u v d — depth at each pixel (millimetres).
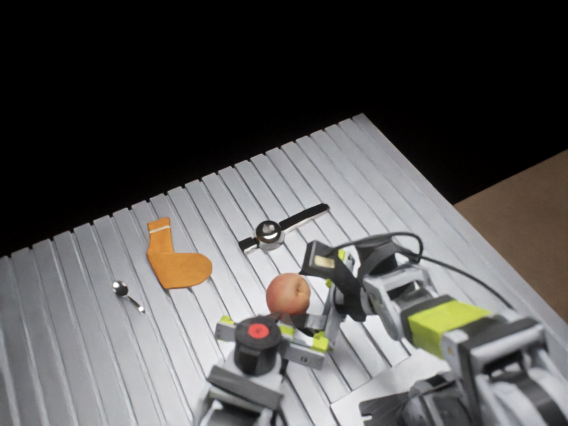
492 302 875
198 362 823
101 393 781
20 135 833
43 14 709
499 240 1991
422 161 1656
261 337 548
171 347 827
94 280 908
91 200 1026
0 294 892
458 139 1668
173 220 993
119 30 783
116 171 1000
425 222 994
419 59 1231
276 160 1095
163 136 994
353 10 1000
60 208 999
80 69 799
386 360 818
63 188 965
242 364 536
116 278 910
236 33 898
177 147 1036
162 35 827
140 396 778
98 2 735
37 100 802
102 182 1004
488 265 930
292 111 1134
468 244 961
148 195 1101
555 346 824
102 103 866
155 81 887
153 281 906
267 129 1137
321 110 1185
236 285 912
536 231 2017
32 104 803
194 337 838
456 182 1939
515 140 1921
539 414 410
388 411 739
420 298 609
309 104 1146
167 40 839
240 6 861
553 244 1977
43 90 794
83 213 1042
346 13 996
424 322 533
